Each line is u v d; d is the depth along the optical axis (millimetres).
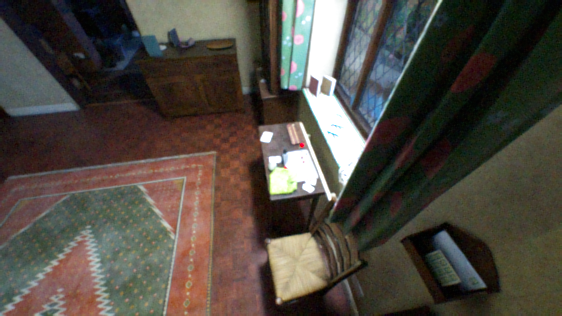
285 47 1655
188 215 2097
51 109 3255
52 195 2266
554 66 263
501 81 360
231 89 2916
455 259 626
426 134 445
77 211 2136
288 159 1613
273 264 1378
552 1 277
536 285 458
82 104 3347
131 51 4903
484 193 539
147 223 2044
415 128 593
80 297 1637
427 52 399
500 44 305
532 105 314
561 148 394
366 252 1222
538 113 362
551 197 416
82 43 3872
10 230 2006
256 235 1962
